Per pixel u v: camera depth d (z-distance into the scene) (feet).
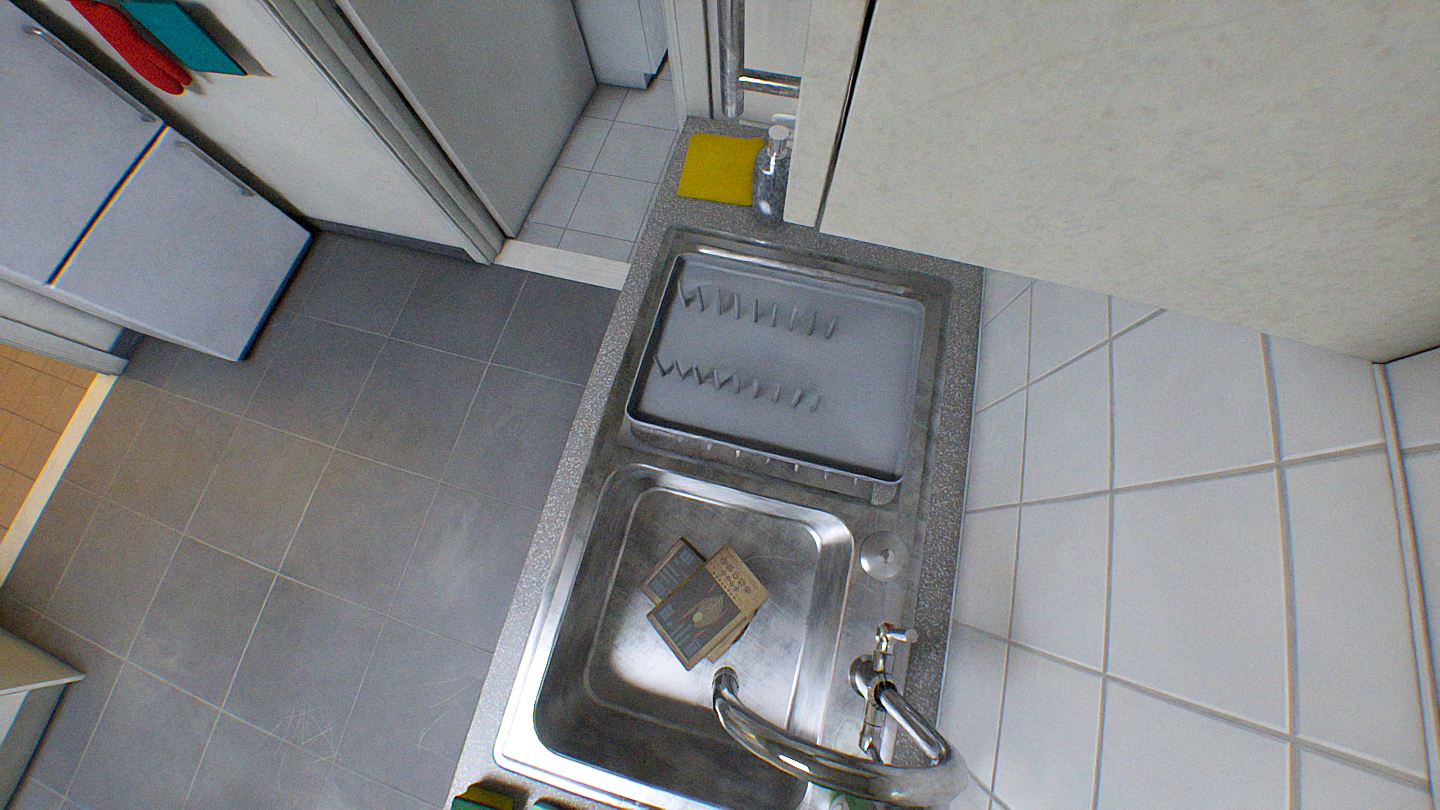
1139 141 0.516
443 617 4.845
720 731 2.446
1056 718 1.299
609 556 2.607
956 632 2.032
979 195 0.659
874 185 0.695
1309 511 0.788
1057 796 1.202
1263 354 0.950
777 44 2.561
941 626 2.097
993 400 2.232
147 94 4.349
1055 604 1.445
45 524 5.196
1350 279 0.593
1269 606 0.816
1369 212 0.498
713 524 2.801
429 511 5.212
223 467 5.414
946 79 0.516
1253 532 0.886
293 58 3.420
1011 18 0.440
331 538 5.126
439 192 5.027
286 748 4.423
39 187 3.590
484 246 5.994
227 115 4.411
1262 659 0.802
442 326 5.970
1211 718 0.864
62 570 5.010
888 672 1.859
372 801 4.273
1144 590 1.123
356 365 5.820
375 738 4.463
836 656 2.063
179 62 3.781
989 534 1.970
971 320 2.589
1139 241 0.652
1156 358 1.267
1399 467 0.657
